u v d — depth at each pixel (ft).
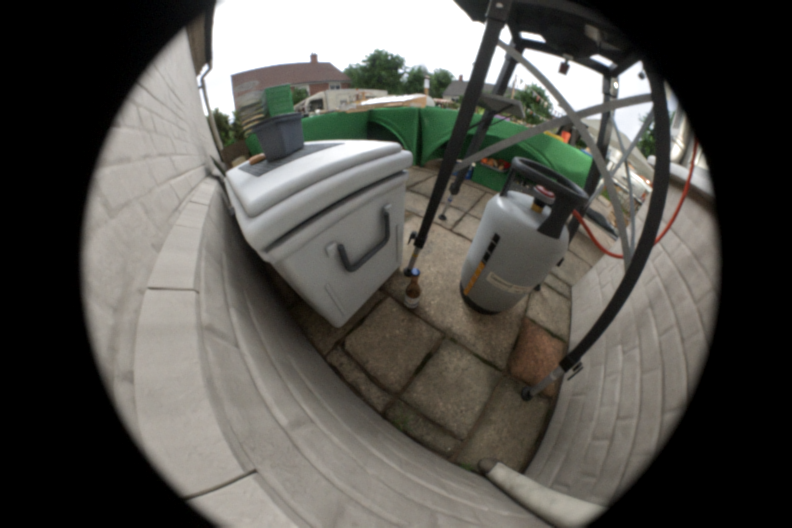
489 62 0.505
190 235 0.534
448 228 3.437
